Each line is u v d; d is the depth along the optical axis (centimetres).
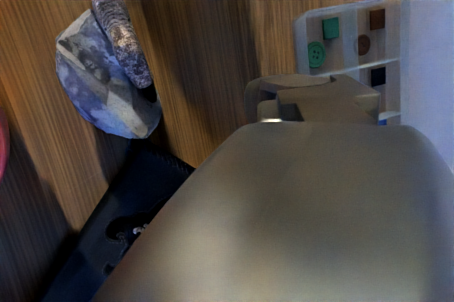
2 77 27.6
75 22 23.8
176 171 32.1
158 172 31.3
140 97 27.5
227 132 35.7
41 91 28.7
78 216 31.8
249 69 35.2
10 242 30.2
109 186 30.8
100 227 30.4
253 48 35.0
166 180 31.7
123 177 30.4
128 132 24.0
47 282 30.6
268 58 35.8
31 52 28.0
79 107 24.0
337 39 38.5
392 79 41.6
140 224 31.5
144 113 26.3
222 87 34.5
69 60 23.2
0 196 29.2
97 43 23.3
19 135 28.8
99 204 30.6
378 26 39.5
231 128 35.8
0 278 30.5
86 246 30.3
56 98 29.2
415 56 43.1
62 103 29.5
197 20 32.3
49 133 29.6
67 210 31.3
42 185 30.2
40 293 30.7
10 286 30.9
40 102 28.9
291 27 36.1
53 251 31.6
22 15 27.4
